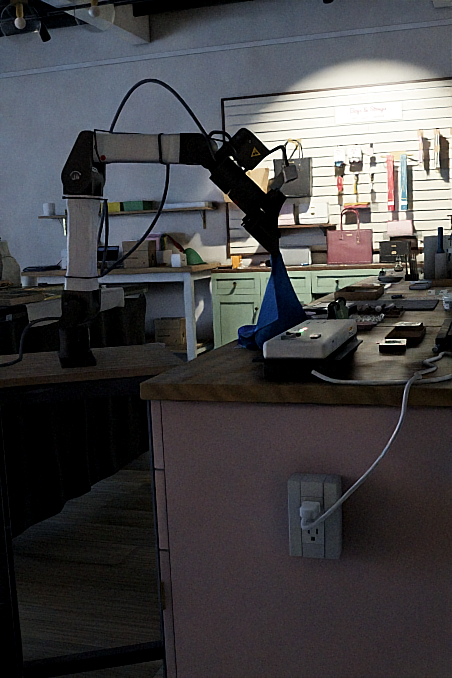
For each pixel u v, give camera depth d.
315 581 1.272
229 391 1.262
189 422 1.303
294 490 1.217
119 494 3.608
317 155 6.376
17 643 1.875
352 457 1.227
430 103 6.057
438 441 1.183
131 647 1.969
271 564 1.292
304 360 1.245
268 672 1.320
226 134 1.600
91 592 2.608
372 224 6.315
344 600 1.261
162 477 1.334
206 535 1.321
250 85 6.486
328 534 1.209
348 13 6.172
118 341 3.892
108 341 3.836
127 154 1.600
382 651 1.253
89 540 3.066
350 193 6.336
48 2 5.401
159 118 6.764
